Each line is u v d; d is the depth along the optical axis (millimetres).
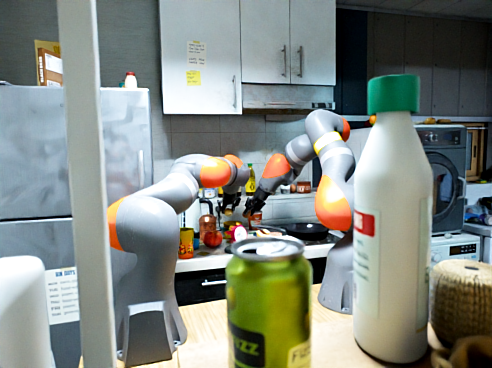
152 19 1985
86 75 272
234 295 242
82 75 271
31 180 1230
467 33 2557
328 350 332
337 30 2287
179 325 1034
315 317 1175
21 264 255
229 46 1796
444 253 1770
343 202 1189
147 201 981
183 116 2072
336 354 325
